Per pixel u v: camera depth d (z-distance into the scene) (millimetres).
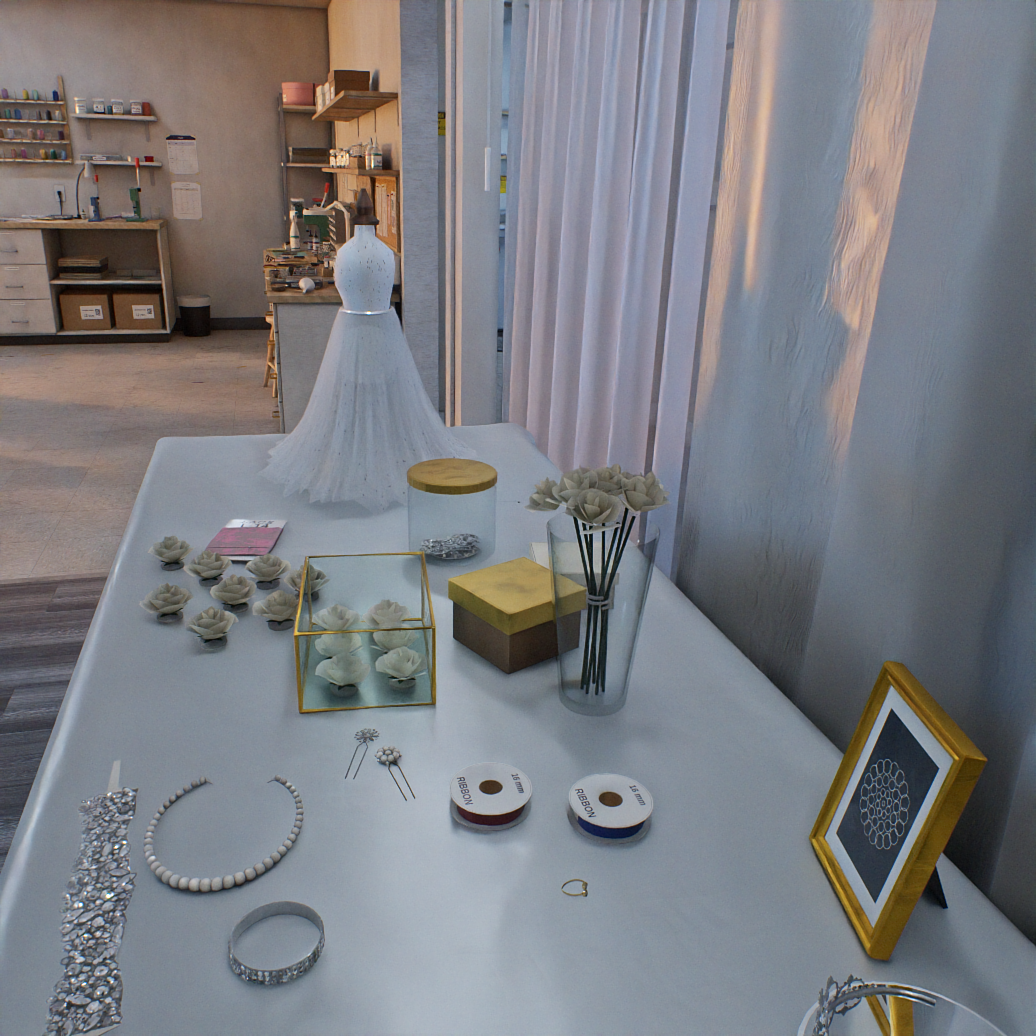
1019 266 847
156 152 7126
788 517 1307
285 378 4197
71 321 6921
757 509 1331
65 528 3452
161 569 1296
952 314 891
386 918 704
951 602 965
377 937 686
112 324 7069
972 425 903
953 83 868
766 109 1211
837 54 1150
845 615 1084
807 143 1187
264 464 1767
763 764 900
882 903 681
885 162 1110
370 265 1580
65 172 7018
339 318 1641
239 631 1131
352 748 909
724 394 1366
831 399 1225
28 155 6920
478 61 2716
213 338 7309
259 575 1235
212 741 914
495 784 839
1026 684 958
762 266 1252
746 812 832
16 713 2291
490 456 1854
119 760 880
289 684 1018
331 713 966
